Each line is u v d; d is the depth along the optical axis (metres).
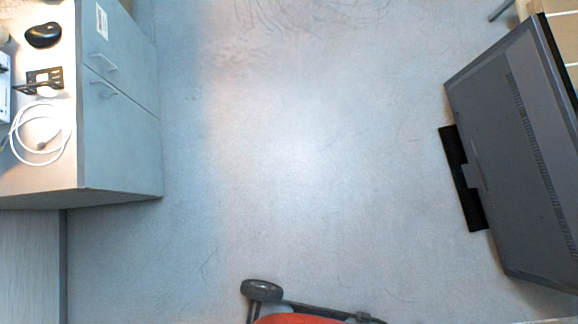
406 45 1.904
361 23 1.925
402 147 1.807
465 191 1.750
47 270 1.554
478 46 1.907
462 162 1.775
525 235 1.368
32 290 1.453
